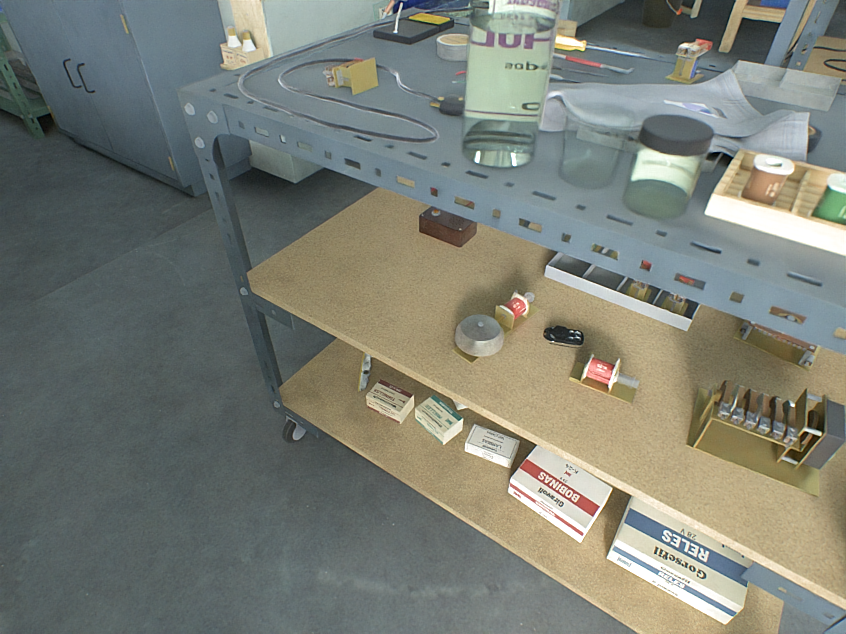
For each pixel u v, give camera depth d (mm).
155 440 1264
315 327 1551
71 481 1185
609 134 631
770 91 708
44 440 1264
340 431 1103
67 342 1504
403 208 1137
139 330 1540
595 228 486
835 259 451
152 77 1771
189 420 1307
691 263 452
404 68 807
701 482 662
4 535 1094
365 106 680
